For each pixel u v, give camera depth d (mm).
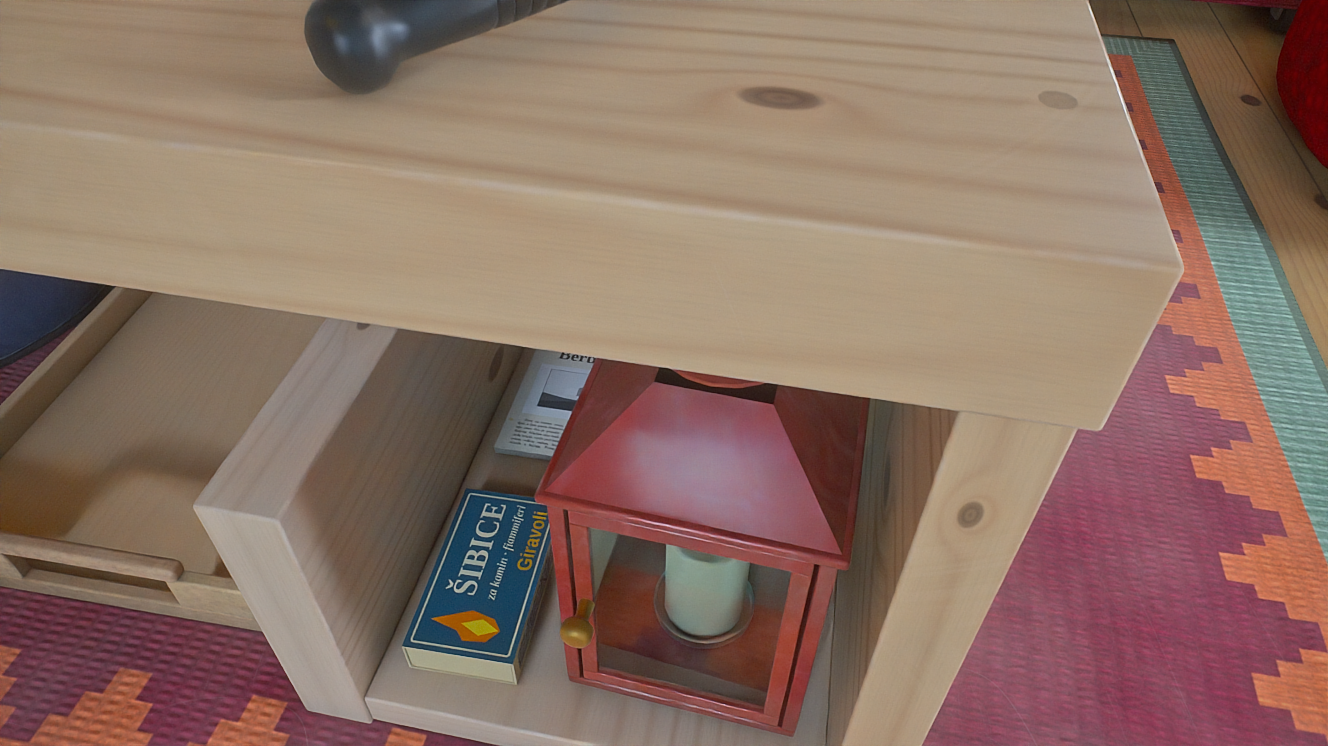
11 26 309
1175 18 1304
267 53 296
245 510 399
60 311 767
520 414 667
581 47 302
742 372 270
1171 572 616
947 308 240
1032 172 248
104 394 711
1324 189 979
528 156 252
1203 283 847
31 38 302
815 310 249
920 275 234
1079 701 548
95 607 587
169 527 621
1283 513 653
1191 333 796
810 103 276
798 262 239
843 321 249
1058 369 246
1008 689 554
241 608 557
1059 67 295
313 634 465
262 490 407
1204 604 598
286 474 414
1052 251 223
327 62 259
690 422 385
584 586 440
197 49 298
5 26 309
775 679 454
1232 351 778
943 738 531
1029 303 233
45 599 591
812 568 384
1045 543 632
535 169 247
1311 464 687
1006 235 227
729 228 236
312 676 501
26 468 656
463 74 287
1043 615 591
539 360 709
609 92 279
